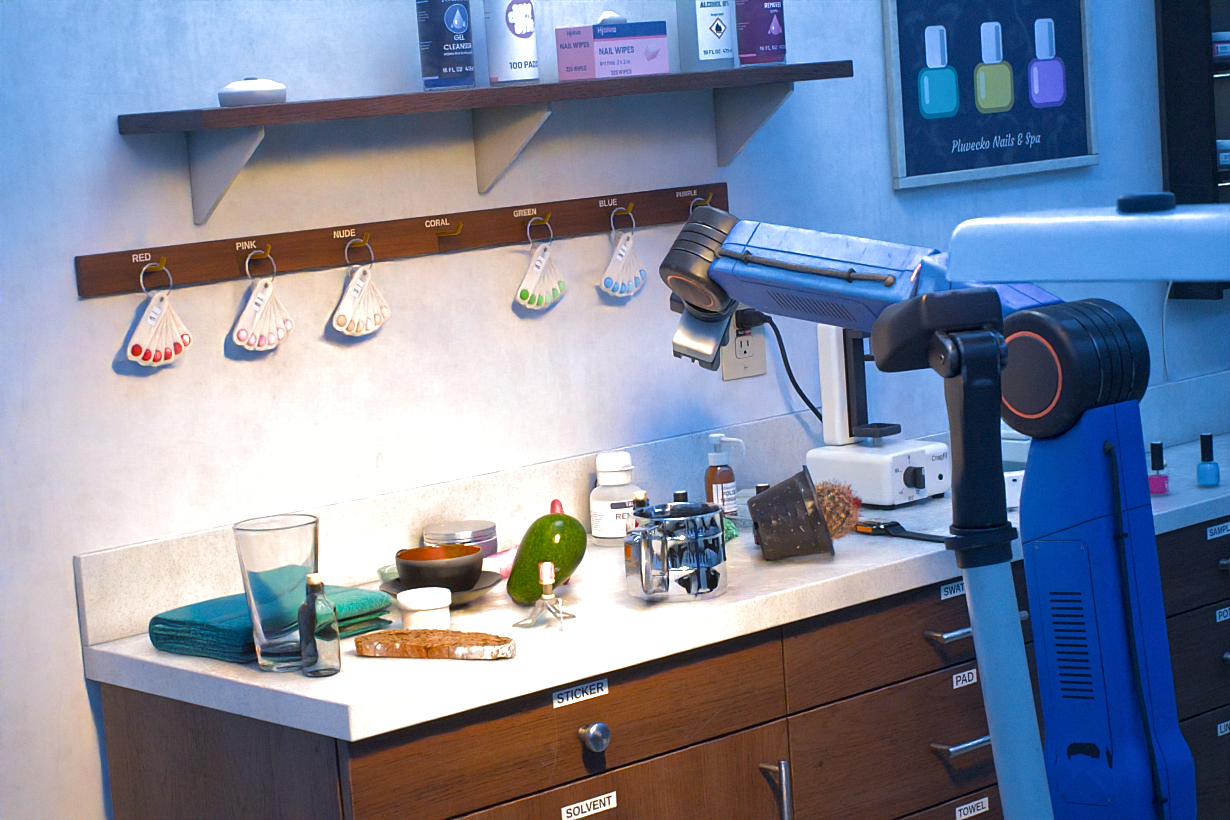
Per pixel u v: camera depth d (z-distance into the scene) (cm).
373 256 309.7
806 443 363.0
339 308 306.4
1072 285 402.5
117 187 291.3
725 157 350.2
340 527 311.3
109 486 292.4
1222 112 423.7
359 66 312.2
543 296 327.9
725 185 350.8
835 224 367.3
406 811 261.5
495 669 265.4
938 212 381.5
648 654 279.2
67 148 286.9
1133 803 243.8
